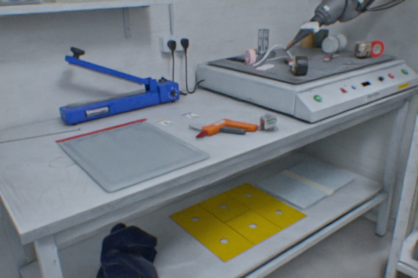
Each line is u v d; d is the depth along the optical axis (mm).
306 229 1713
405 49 1881
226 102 1653
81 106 1440
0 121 1415
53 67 1475
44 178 1043
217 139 1270
